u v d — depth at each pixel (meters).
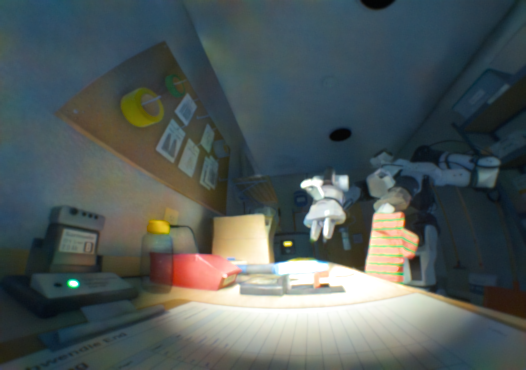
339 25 0.651
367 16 0.560
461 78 0.801
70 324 0.065
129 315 0.094
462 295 0.960
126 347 0.058
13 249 0.104
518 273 0.542
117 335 0.068
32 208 0.145
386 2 0.443
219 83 1.129
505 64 0.346
